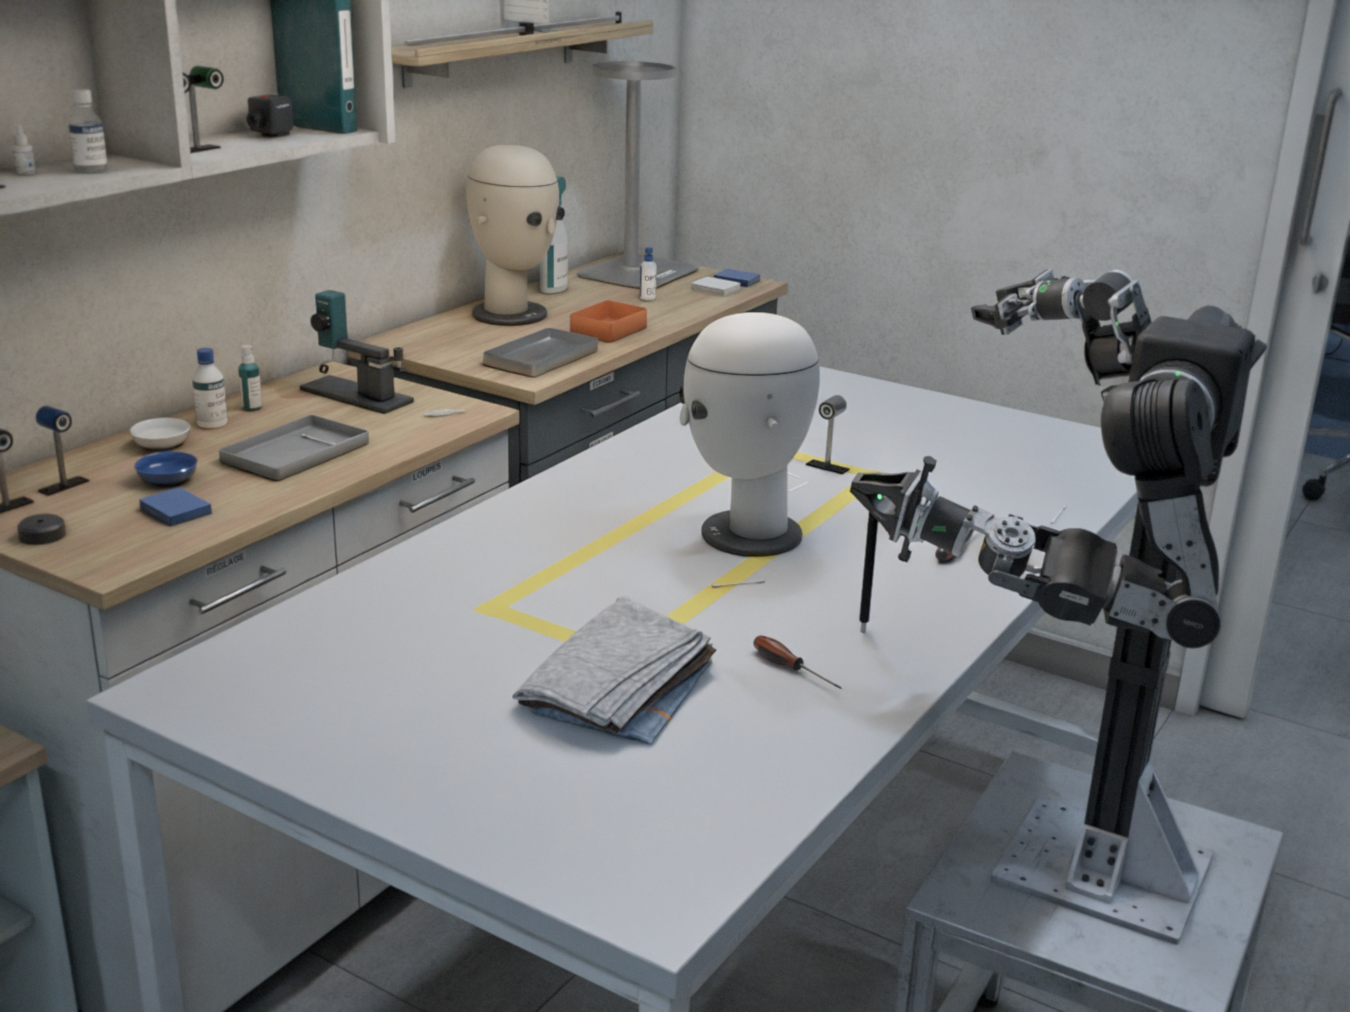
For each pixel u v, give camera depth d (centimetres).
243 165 226.7
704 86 352.4
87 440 236.7
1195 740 326.7
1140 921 195.2
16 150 207.9
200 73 226.2
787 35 336.7
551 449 270.3
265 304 261.5
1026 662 354.4
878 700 179.6
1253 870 207.5
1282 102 286.0
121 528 207.2
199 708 173.4
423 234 291.8
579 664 174.3
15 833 207.9
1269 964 260.5
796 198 348.8
